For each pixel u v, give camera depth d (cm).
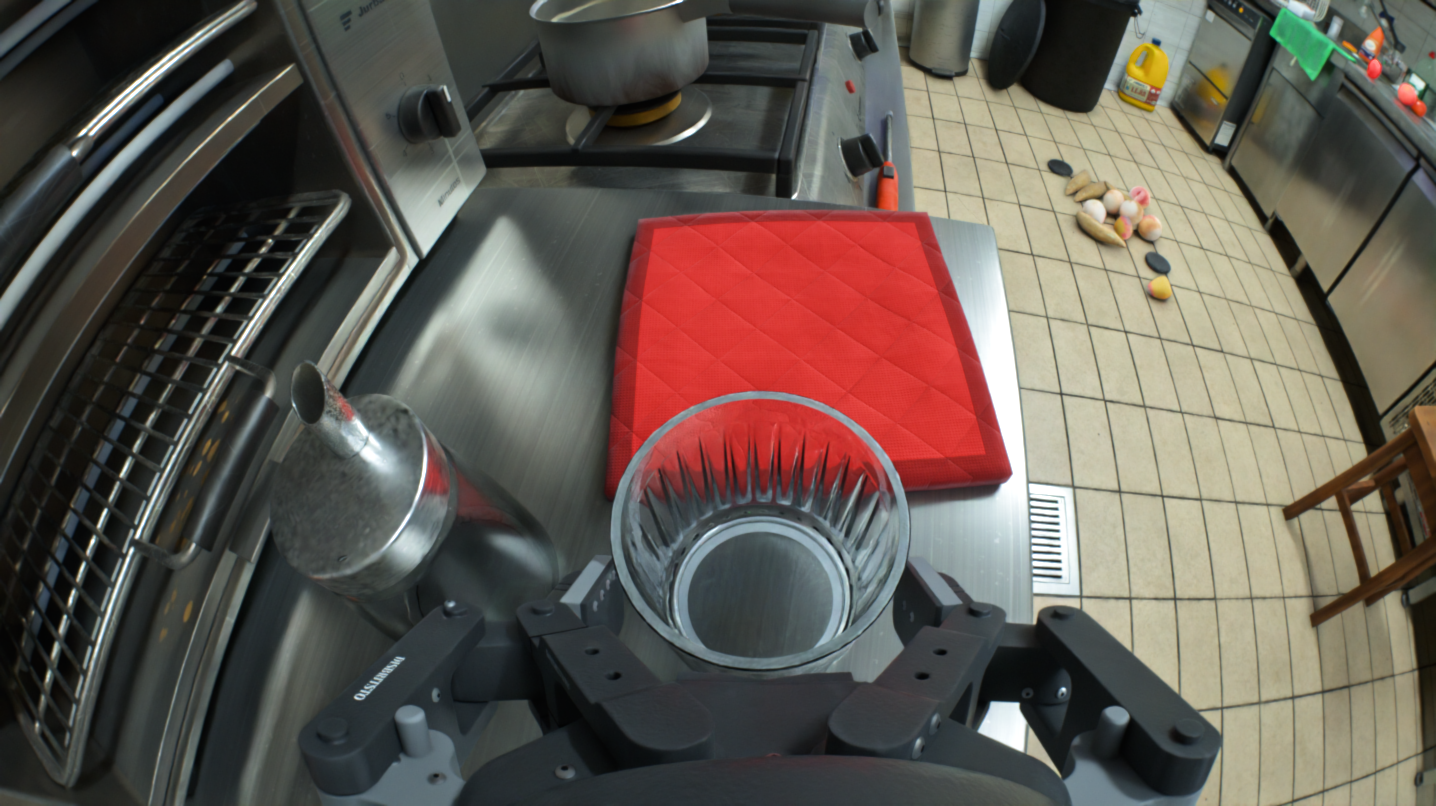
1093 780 6.1
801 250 32.2
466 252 35.6
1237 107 168.9
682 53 43.7
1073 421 121.6
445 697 8.7
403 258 30.8
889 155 65.5
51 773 7.9
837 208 35.7
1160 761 5.5
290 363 25.8
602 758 6.8
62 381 19.6
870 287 30.5
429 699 8.1
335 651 21.0
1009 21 196.4
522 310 32.1
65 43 13.8
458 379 29.5
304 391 13.6
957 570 22.4
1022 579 21.8
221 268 28.9
